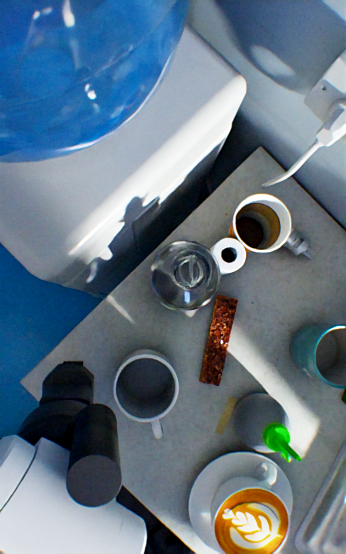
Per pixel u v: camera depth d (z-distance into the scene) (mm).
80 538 252
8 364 1306
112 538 262
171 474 578
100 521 264
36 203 403
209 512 570
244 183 616
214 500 527
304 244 586
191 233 605
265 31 439
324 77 375
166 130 418
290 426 541
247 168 618
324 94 393
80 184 408
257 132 615
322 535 558
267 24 428
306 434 596
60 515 253
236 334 599
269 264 610
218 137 512
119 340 587
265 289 607
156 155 416
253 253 609
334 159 522
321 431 597
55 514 251
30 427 339
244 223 606
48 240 402
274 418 515
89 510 265
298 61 437
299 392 599
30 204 403
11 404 1298
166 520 573
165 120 418
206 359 582
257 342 600
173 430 583
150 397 577
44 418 349
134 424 580
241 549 499
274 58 463
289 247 594
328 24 367
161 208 597
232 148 718
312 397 600
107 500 252
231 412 590
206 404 589
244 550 499
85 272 523
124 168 412
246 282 605
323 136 399
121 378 573
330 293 613
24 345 1314
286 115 529
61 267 412
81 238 408
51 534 247
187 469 580
